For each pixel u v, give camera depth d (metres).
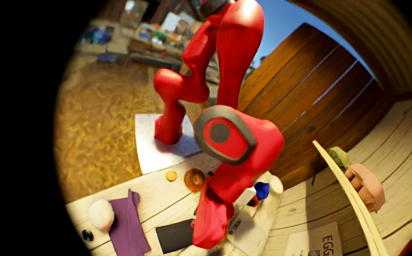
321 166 0.602
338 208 0.264
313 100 0.638
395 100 0.238
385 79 0.287
